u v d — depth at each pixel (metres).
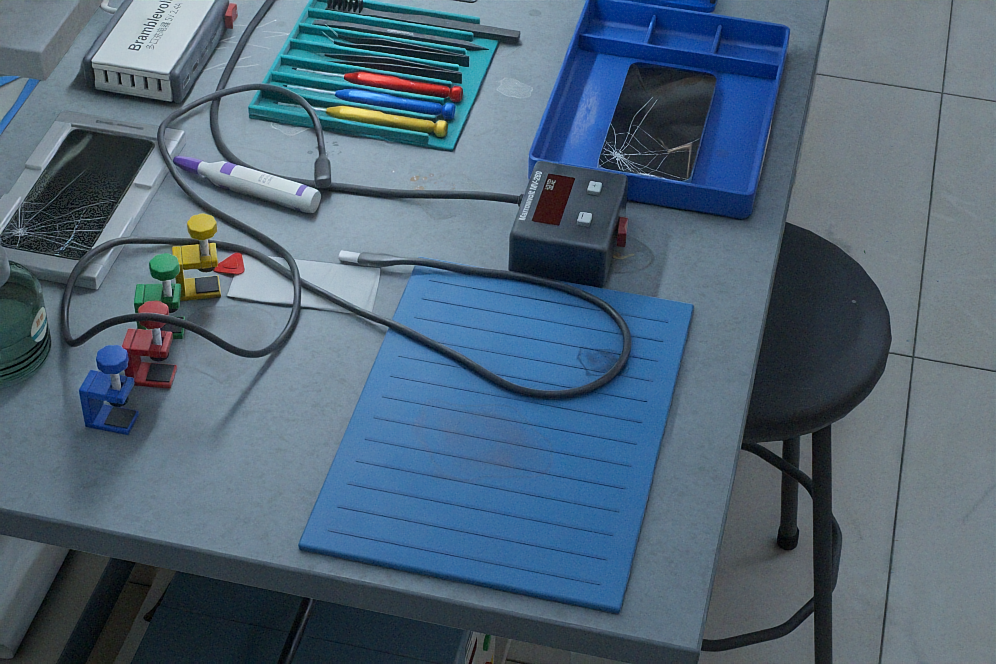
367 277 1.326
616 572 1.128
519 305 1.302
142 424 1.217
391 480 1.178
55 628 1.893
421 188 1.403
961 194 2.673
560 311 1.298
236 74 1.505
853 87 2.859
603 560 1.135
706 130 1.461
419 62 1.506
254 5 1.579
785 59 1.531
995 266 2.559
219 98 1.472
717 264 1.348
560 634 1.112
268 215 1.376
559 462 1.193
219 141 1.430
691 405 1.242
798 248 1.797
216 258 1.288
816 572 1.840
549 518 1.158
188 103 1.457
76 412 1.224
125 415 1.215
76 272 1.301
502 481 1.180
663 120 1.452
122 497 1.170
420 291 1.310
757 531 2.197
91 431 1.211
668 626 1.106
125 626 2.073
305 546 1.138
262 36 1.546
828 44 2.943
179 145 1.424
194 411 1.227
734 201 1.373
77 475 1.183
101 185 1.381
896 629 2.096
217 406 1.231
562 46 1.546
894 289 2.519
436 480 1.179
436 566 1.128
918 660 2.065
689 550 1.150
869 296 1.756
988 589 2.141
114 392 1.190
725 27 1.543
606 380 1.241
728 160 1.433
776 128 1.470
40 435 1.208
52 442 1.203
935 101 2.838
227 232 1.361
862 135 2.770
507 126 1.463
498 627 1.121
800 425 1.652
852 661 2.061
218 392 1.240
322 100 1.464
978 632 2.095
